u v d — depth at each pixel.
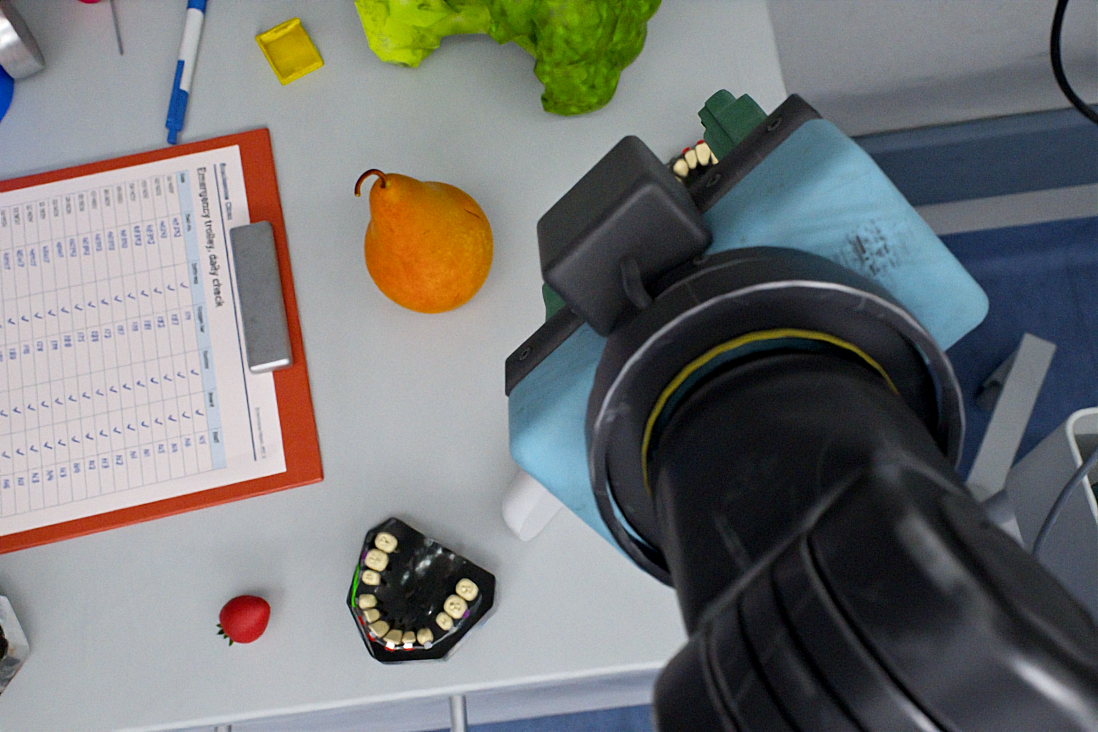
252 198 0.644
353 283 0.628
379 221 0.539
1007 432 1.367
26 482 0.594
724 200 0.234
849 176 0.208
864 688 0.125
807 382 0.176
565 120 0.656
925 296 0.219
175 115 0.658
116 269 0.632
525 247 0.631
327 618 0.568
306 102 0.668
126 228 0.641
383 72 0.672
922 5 1.007
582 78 0.589
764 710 0.132
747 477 0.166
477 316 0.618
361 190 0.647
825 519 0.141
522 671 0.555
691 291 0.194
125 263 0.633
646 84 0.661
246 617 0.546
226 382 0.607
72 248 0.638
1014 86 1.157
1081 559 0.739
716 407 0.179
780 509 0.161
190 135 0.664
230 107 0.669
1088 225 1.512
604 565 0.570
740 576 0.163
